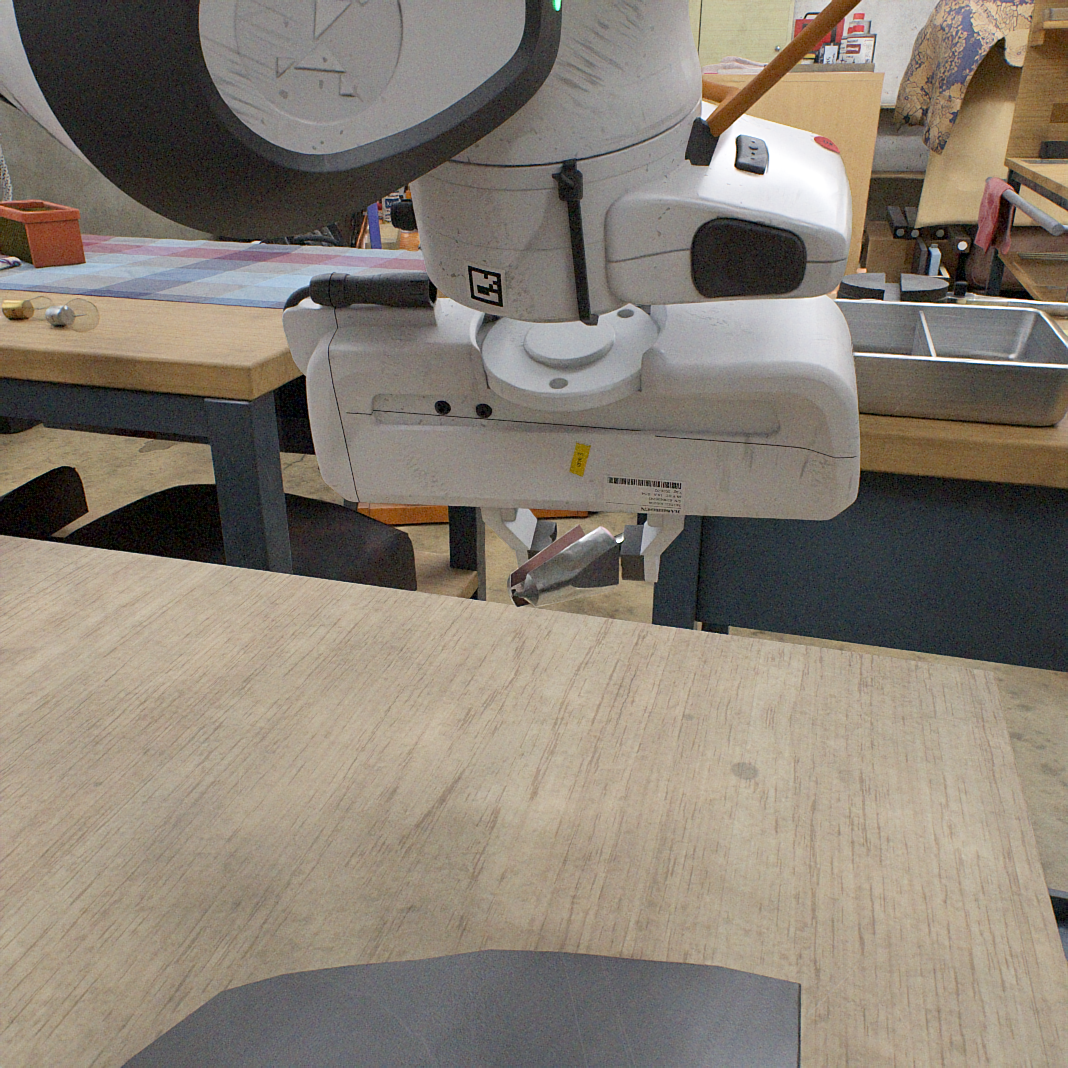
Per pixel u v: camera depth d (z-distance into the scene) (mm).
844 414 321
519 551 411
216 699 461
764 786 403
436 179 276
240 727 440
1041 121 2731
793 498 355
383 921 338
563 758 420
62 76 184
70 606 543
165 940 331
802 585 680
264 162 197
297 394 1220
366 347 344
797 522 664
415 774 410
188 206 207
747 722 444
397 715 448
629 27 247
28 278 949
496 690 467
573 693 465
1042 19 2608
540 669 484
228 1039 272
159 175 198
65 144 214
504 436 359
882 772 412
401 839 375
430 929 335
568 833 378
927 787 403
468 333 342
